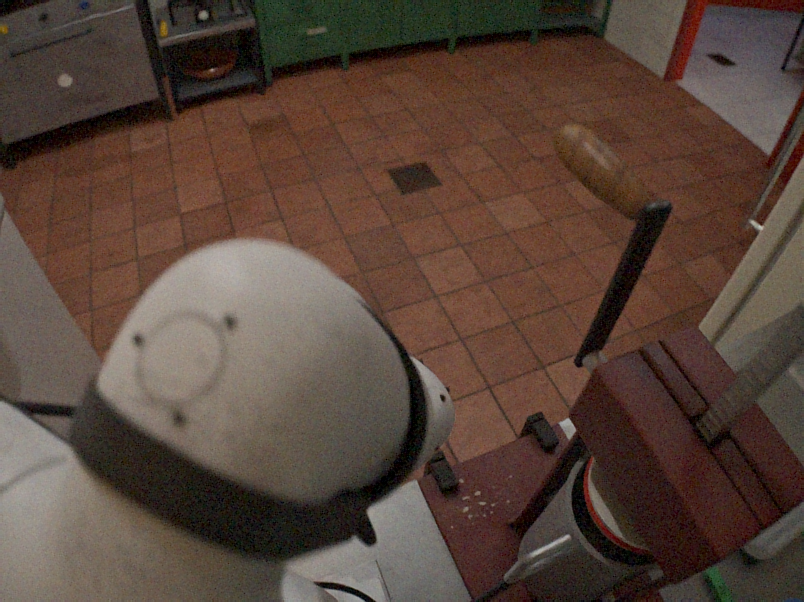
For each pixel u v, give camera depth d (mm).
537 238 2183
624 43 3390
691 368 315
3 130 2353
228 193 2354
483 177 2433
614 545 521
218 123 2731
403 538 598
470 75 3073
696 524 255
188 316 125
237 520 111
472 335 1876
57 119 2452
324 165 2481
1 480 131
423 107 2820
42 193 2394
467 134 2658
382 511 619
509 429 1645
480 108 2827
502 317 1924
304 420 122
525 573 446
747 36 3918
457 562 573
